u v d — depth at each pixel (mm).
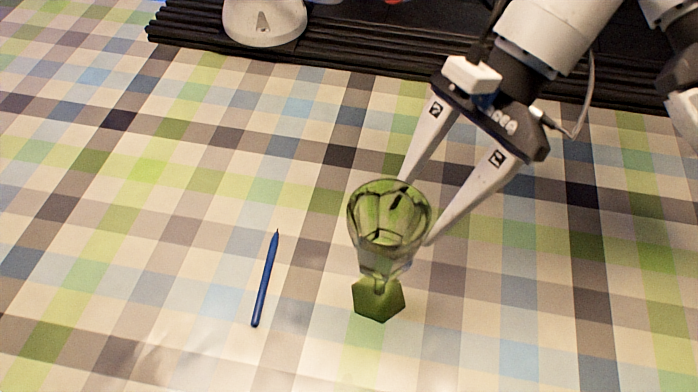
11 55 921
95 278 653
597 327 628
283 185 753
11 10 1005
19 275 653
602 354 607
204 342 605
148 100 857
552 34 435
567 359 603
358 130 826
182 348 600
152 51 937
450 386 580
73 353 593
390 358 598
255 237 696
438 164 785
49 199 727
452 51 915
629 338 620
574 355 606
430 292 652
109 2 1030
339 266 672
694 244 706
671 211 740
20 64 906
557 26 432
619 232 716
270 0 848
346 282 658
